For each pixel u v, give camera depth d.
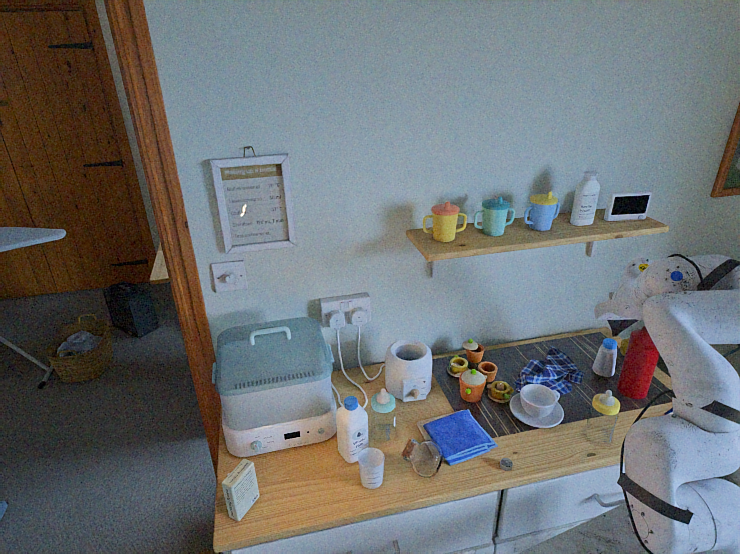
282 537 1.036
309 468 1.174
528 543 1.251
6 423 2.556
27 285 3.764
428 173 1.321
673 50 1.324
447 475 1.145
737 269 0.785
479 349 1.535
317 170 1.249
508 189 1.398
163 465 2.278
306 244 1.333
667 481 0.674
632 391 1.351
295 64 1.128
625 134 1.405
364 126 1.227
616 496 1.254
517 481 1.133
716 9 1.300
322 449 1.227
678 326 0.712
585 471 1.182
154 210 1.202
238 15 1.060
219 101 1.127
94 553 1.895
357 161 1.262
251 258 1.315
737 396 0.689
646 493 0.697
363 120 1.220
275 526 1.037
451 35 1.177
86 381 2.854
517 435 1.252
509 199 1.414
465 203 1.387
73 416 2.591
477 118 1.284
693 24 1.304
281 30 1.091
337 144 1.231
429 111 1.247
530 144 1.351
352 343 1.514
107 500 2.112
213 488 2.154
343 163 1.257
